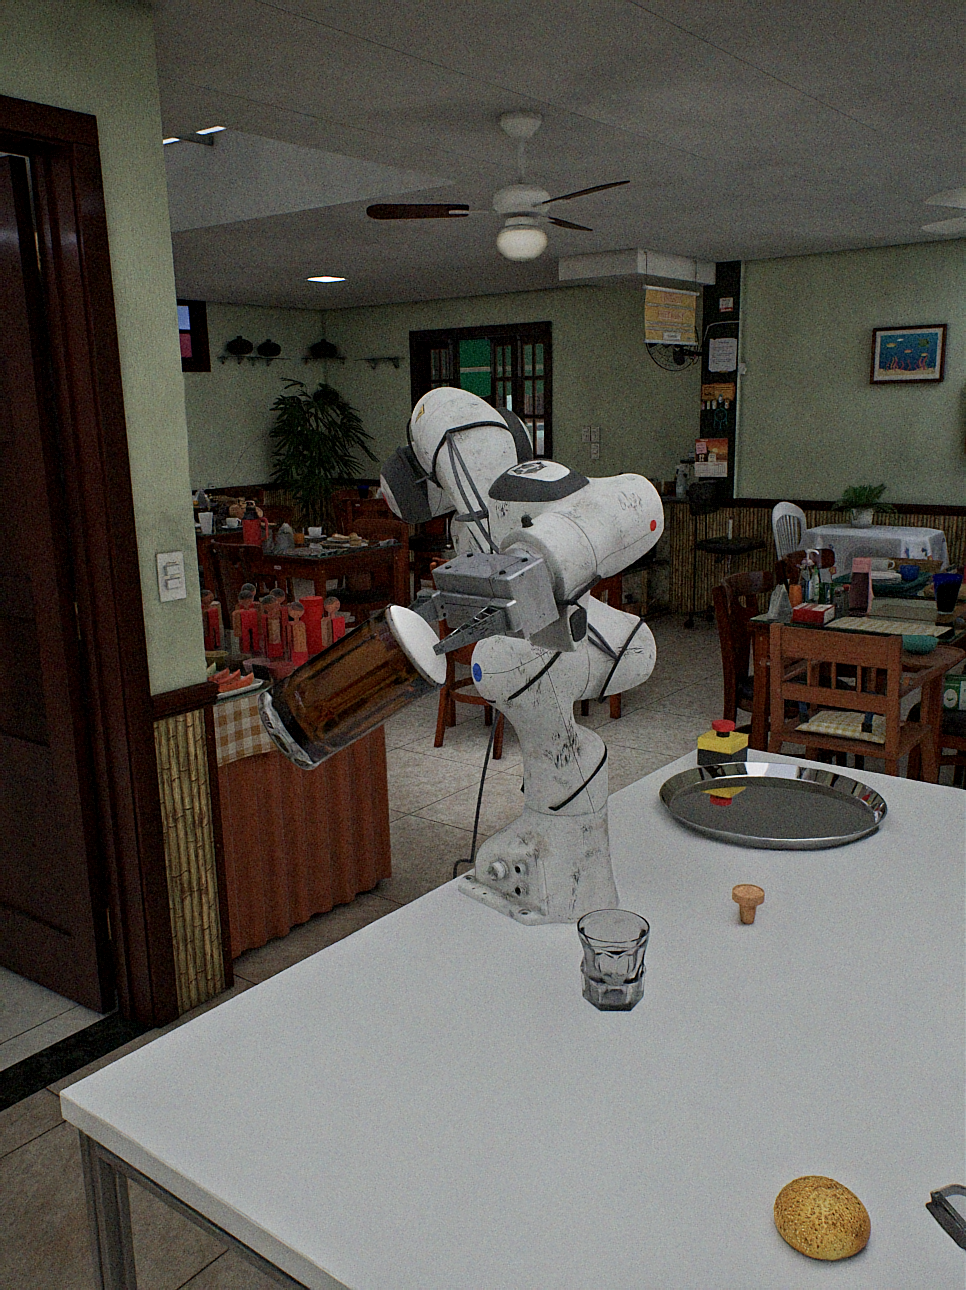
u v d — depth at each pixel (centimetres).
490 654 133.2
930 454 683.0
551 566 102.4
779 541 713.0
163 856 275.9
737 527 769.4
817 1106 104.3
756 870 156.1
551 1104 105.2
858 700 302.1
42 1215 218.1
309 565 573.6
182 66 292.1
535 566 97.9
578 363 876.8
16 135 227.0
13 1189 225.6
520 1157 98.0
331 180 492.9
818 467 727.1
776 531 705.4
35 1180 228.0
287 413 947.9
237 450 974.8
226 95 319.4
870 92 331.8
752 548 728.1
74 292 244.0
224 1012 122.4
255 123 351.4
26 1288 200.4
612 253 667.1
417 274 766.4
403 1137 101.0
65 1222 216.1
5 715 289.7
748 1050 113.3
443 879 365.9
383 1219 91.0
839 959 131.1
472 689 607.6
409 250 646.2
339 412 1045.6
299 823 325.3
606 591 778.9
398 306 977.7
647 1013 120.4
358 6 250.7
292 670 317.7
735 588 425.4
